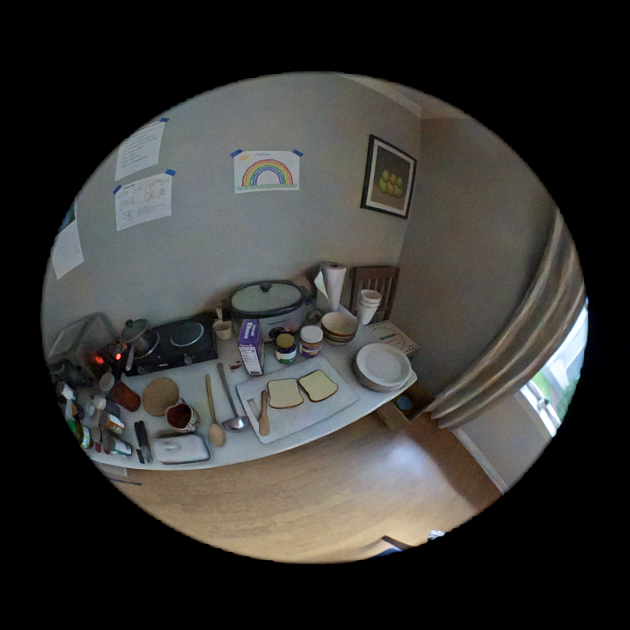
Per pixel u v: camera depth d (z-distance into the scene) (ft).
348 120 1.237
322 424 1.485
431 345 3.669
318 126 1.270
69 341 0.689
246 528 0.947
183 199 1.396
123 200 0.841
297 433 1.384
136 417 1.026
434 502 1.283
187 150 0.898
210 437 1.156
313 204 2.278
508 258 1.580
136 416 1.036
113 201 0.730
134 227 1.213
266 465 2.472
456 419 2.632
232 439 1.224
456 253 2.559
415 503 1.440
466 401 2.595
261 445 1.229
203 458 0.932
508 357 1.687
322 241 2.804
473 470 1.671
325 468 2.529
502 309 1.938
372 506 1.616
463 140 0.885
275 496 1.849
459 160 1.363
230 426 1.153
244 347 1.565
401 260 3.899
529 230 0.952
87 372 0.808
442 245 2.781
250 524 1.077
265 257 2.555
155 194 1.111
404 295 4.136
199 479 1.764
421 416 3.544
